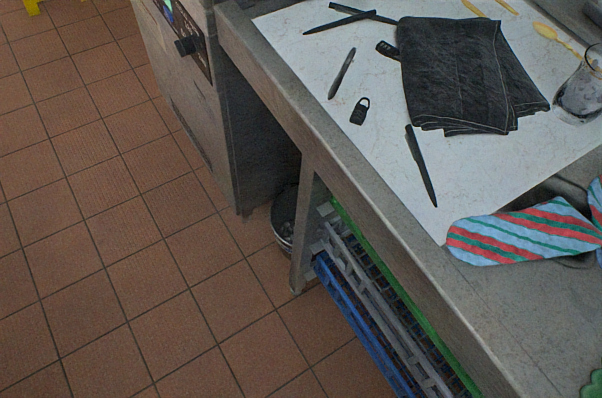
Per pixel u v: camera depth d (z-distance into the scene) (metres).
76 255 1.408
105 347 1.271
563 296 0.518
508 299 0.512
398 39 0.701
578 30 0.765
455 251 0.532
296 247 1.063
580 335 0.496
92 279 1.371
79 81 1.788
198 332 1.309
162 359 1.264
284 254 1.422
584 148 0.636
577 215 0.546
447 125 0.616
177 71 1.154
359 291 0.964
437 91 0.635
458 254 0.530
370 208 0.537
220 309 1.347
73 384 1.217
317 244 1.044
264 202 1.402
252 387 1.241
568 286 0.525
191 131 1.397
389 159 0.603
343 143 0.577
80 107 1.719
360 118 0.622
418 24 0.695
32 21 1.953
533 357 0.480
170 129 1.690
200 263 1.419
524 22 0.778
